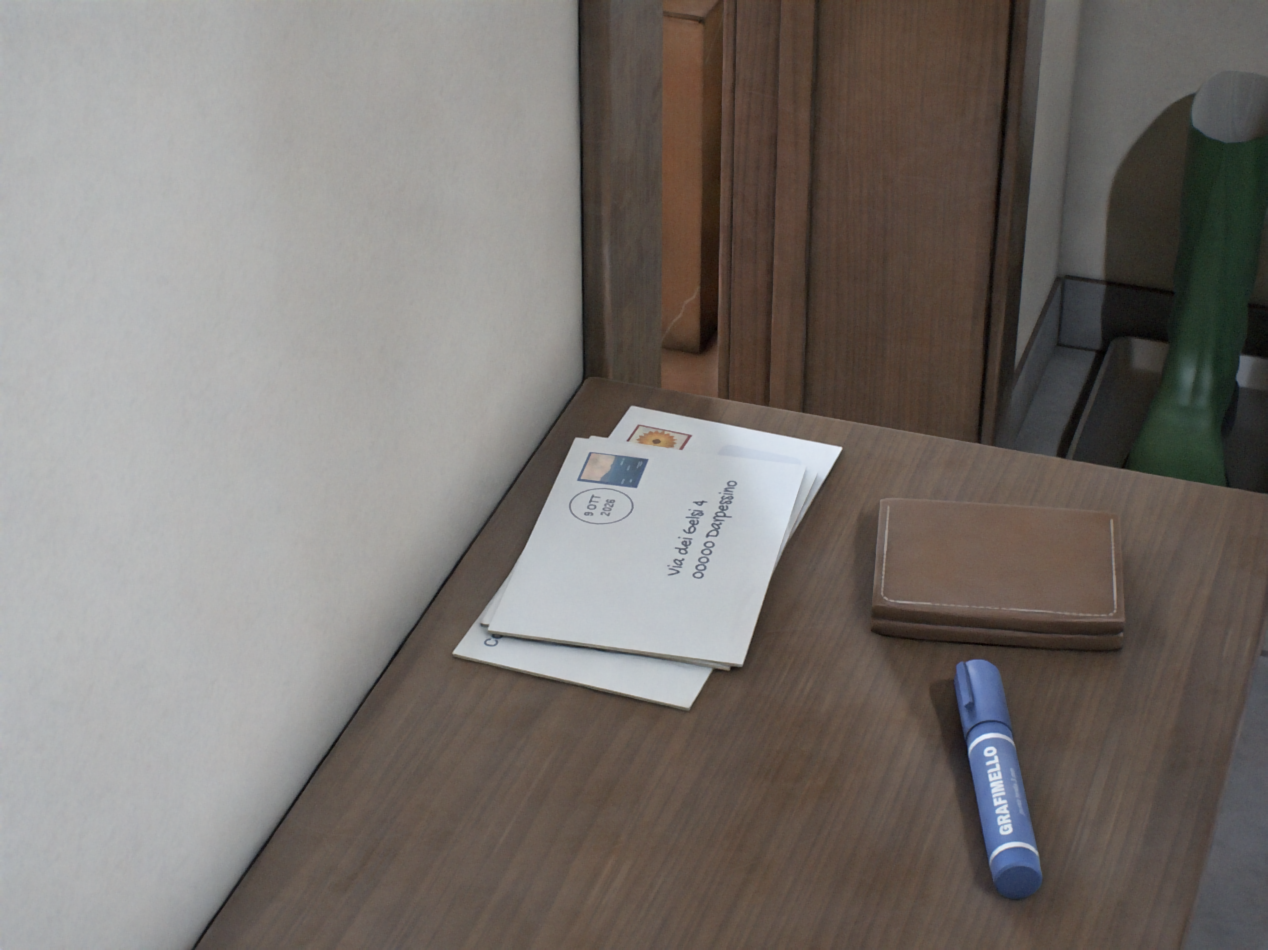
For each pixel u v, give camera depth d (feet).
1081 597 4.009
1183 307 9.102
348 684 3.876
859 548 4.216
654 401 4.574
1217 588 4.128
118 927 3.291
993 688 3.822
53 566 2.972
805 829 3.668
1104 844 3.643
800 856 3.623
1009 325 8.700
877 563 4.088
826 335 8.778
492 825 3.675
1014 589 4.026
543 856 3.623
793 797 3.723
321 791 3.734
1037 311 9.591
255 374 3.388
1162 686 3.928
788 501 4.285
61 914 3.139
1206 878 7.617
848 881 3.582
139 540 3.161
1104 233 9.765
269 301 3.390
